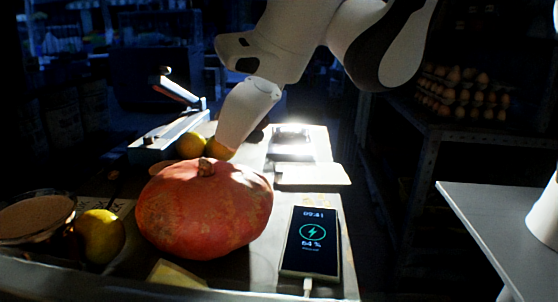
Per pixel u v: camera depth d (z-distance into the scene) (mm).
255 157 695
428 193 1342
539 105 957
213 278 356
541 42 847
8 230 257
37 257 258
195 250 337
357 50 336
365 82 358
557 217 379
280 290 341
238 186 372
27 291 143
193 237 331
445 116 922
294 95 3516
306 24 355
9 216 278
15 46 2357
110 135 2182
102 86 1984
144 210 359
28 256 253
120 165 641
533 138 896
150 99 3945
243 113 389
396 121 2287
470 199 512
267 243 417
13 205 293
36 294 142
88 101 1929
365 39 327
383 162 1692
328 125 3522
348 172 2363
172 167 412
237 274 363
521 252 379
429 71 1053
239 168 409
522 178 1186
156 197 356
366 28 332
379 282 1324
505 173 1306
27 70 1609
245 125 393
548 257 366
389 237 1623
